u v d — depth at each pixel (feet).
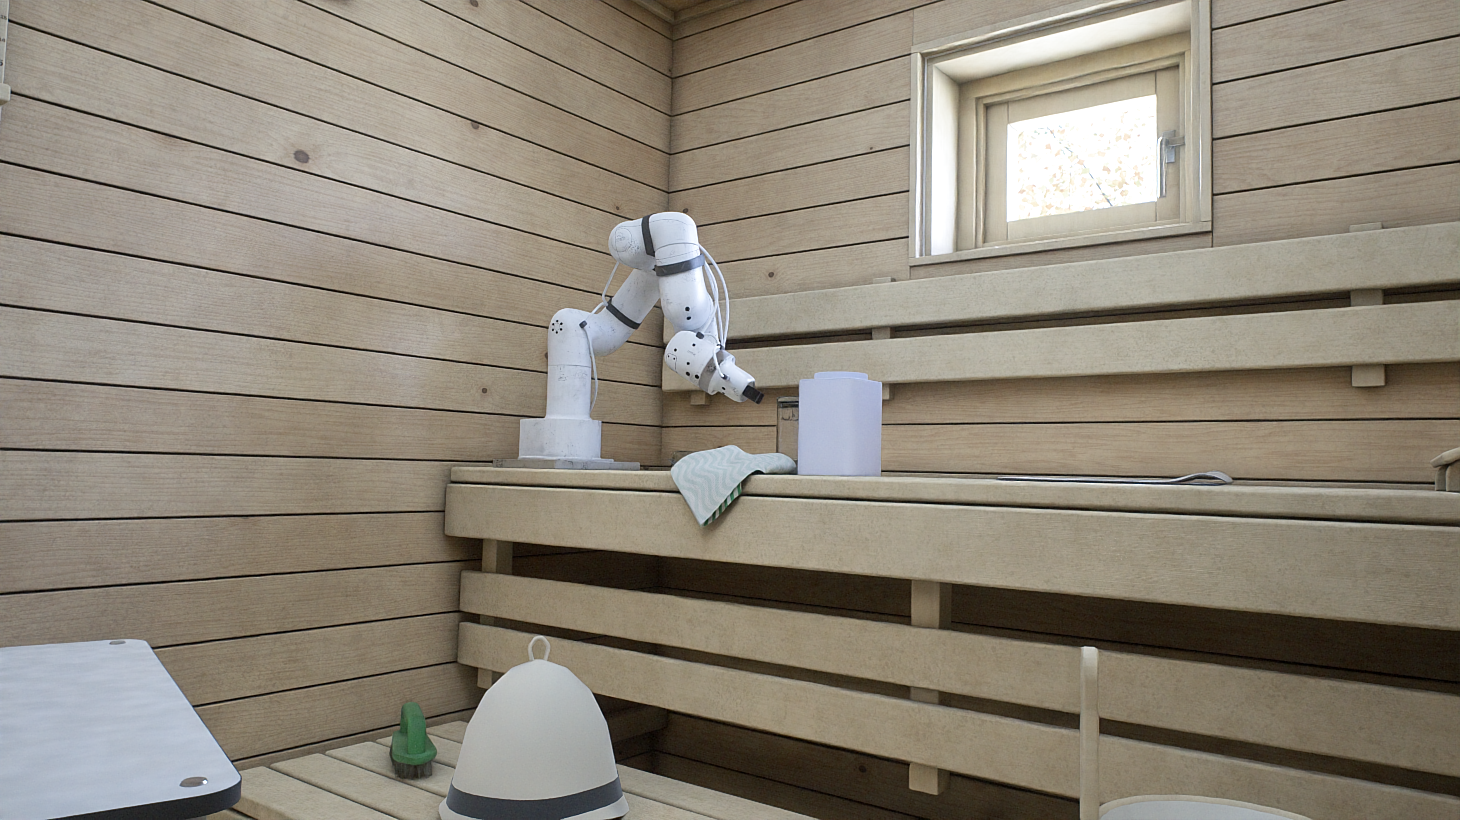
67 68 4.303
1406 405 4.637
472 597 5.819
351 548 5.353
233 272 4.875
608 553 6.949
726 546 4.547
